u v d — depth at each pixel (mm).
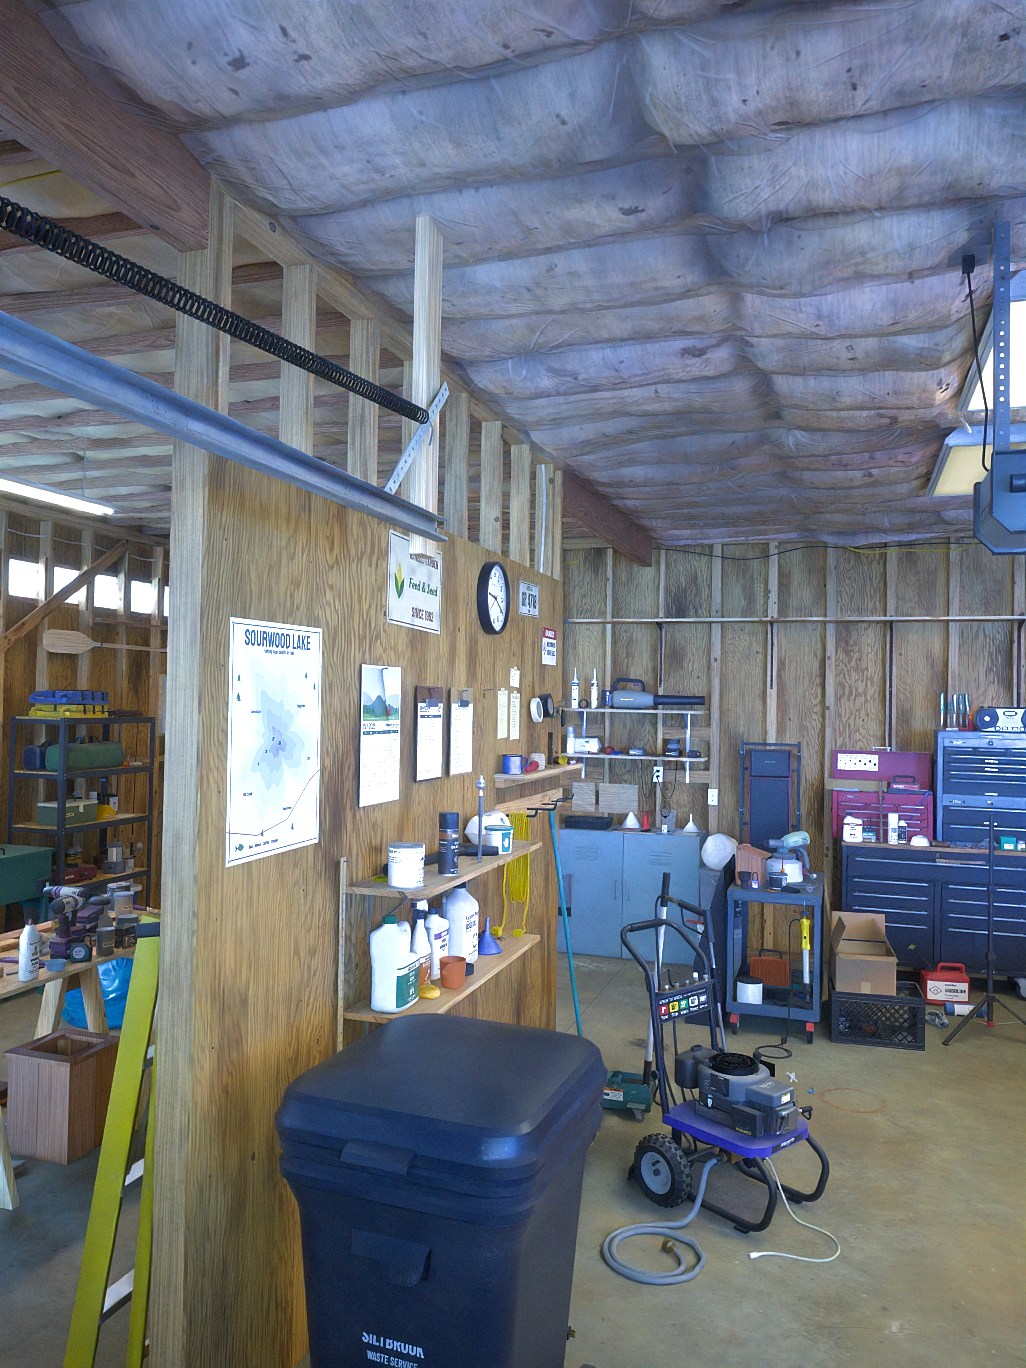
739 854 5839
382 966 3001
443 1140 2047
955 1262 3367
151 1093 2458
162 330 3726
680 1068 3851
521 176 2430
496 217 2544
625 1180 3901
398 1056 2315
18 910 7008
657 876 7187
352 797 3056
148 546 8263
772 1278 3253
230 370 4105
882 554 7286
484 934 3760
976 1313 3084
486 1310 2056
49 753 6757
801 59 1913
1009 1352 2901
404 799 3416
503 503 6736
